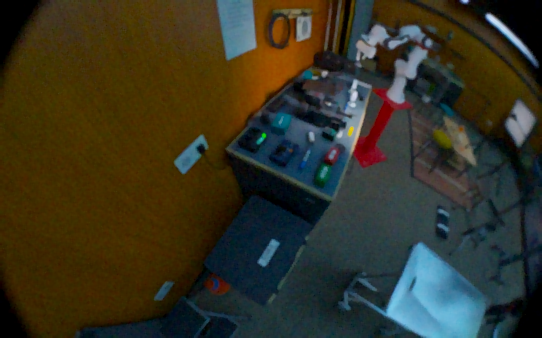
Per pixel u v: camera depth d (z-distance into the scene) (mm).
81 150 271
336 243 1407
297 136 882
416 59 872
